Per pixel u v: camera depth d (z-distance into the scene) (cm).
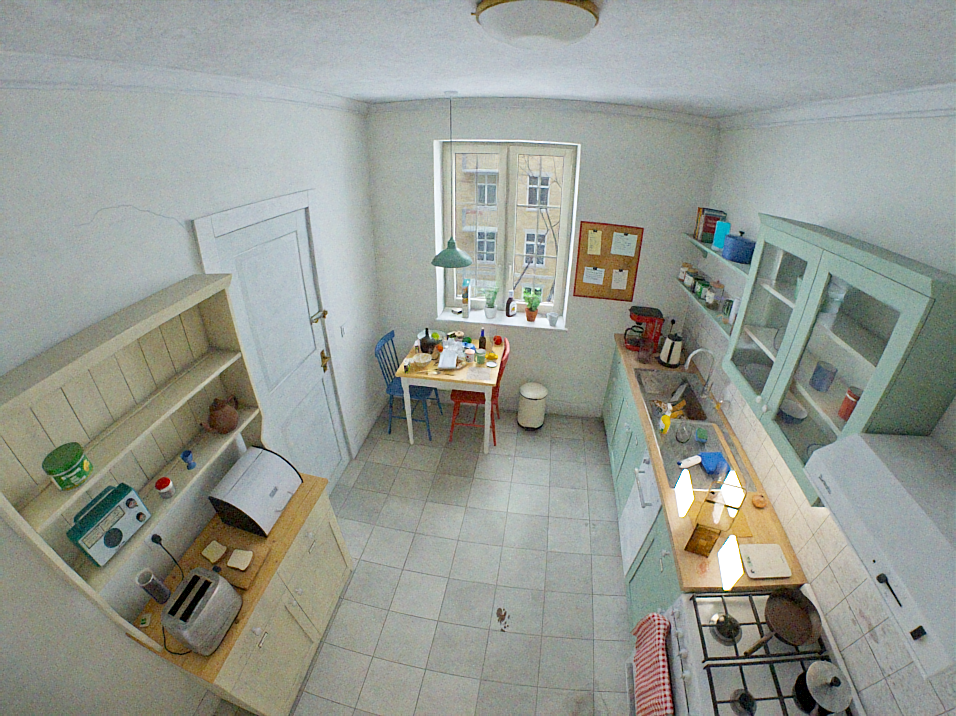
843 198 115.1
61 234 78.9
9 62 51.1
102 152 85.9
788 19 58.6
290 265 206.5
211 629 98.7
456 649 180.4
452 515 265.4
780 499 147.3
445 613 199.8
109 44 64.1
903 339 67.6
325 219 236.1
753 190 188.3
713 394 237.5
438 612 200.2
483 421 360.0
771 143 163.9
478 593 211.8
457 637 186.7
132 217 102.8
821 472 80.2
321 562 179.1
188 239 130.5
